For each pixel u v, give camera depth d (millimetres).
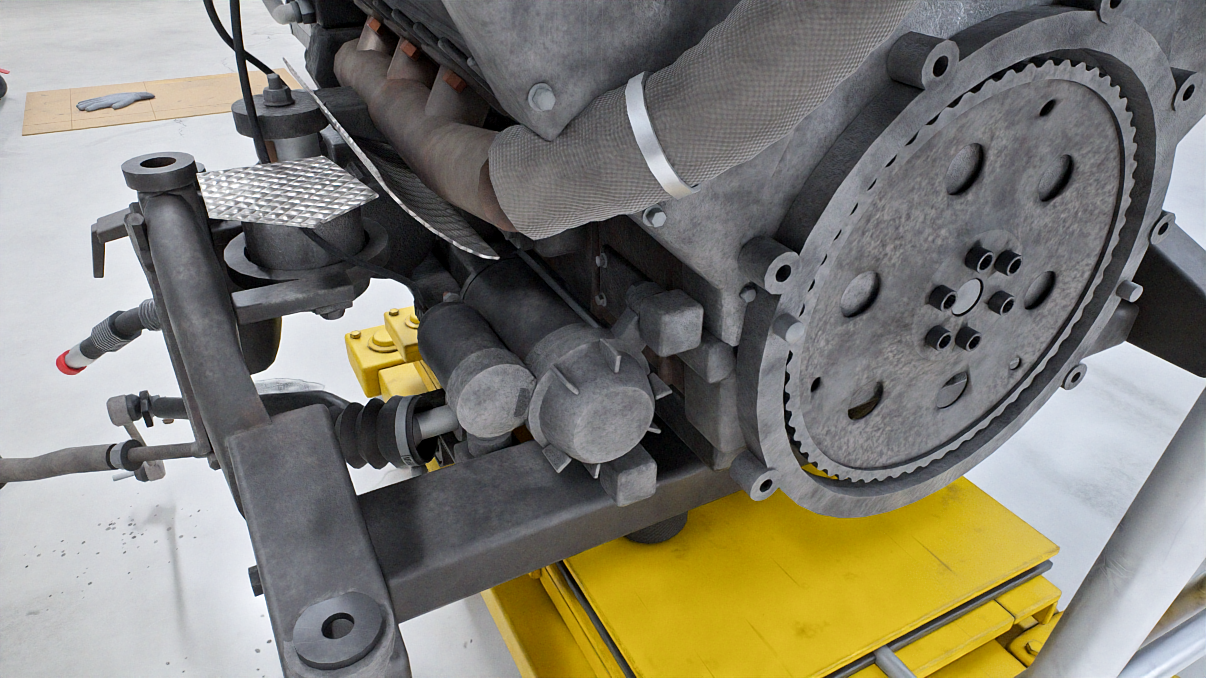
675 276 541
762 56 315
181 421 1267
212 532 1067
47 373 1375
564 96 349
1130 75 504
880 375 557
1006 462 1207
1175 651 383
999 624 649
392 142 530
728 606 624
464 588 561
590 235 650
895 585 644
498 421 467
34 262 1723
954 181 502
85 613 957
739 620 613
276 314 555
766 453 511
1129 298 617
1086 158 544
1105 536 1081
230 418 502
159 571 1011
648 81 346
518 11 322
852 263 483
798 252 435
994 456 1218
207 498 1121
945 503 725
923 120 428
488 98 489
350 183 499
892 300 518
